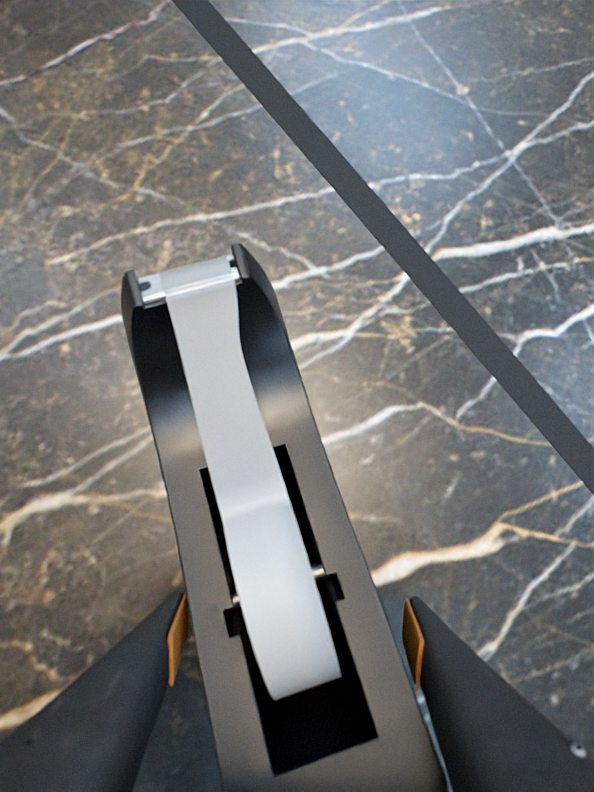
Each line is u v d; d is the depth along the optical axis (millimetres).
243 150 230
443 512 211
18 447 203
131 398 209
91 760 99
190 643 197
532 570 210
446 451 215
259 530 138
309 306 221
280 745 142
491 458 216
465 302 226
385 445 214
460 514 212
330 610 185
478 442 217
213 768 190
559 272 232
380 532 208
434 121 239
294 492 193
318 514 158
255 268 154
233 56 236
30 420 205
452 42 246
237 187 227
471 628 205
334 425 214
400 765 128
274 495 146
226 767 130
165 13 237
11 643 192
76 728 105
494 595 208
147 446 207
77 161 223
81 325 212
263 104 234
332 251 225
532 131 242
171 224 222
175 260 220
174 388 164
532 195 237
